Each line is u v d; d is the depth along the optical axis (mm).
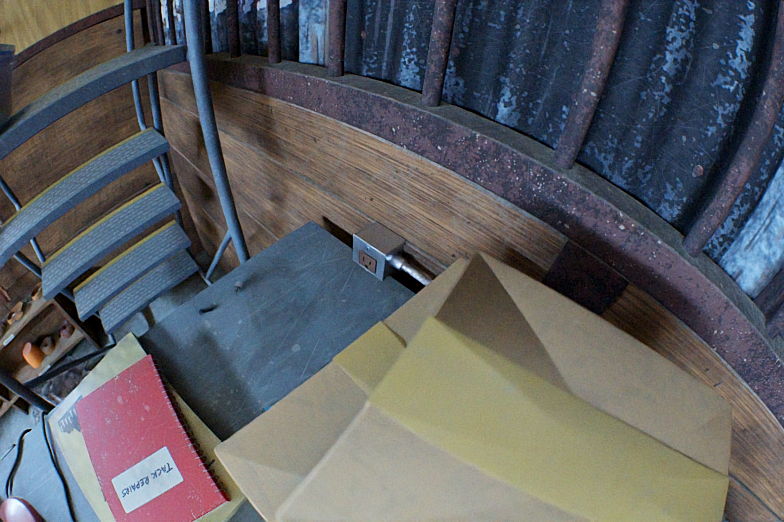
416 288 506
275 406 188
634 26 171
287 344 390
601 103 247
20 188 654
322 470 92
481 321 138
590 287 285
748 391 160
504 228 333
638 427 101
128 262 998
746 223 165
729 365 182
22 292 809
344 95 374
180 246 1083
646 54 178
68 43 534
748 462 155
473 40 295
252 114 555
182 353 361
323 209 565
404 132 349
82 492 196
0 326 681
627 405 109
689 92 167
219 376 349
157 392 293
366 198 468
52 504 160
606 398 112
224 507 234
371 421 105
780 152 98
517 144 282
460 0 266
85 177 525
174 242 1088
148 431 260
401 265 452
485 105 348
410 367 121
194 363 354
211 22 594
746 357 157
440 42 268
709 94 147
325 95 396
